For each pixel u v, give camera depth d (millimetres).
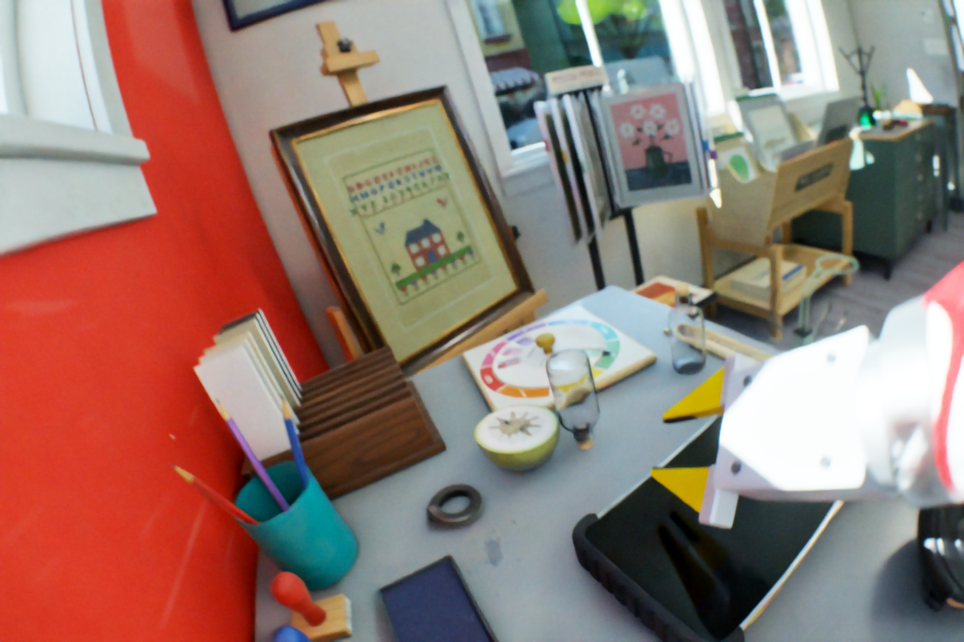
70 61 301
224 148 1034
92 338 264
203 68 1014
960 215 1875
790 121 1740
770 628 187
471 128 1469
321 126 891
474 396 542
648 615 205
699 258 2018
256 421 393
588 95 1468
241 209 1022
